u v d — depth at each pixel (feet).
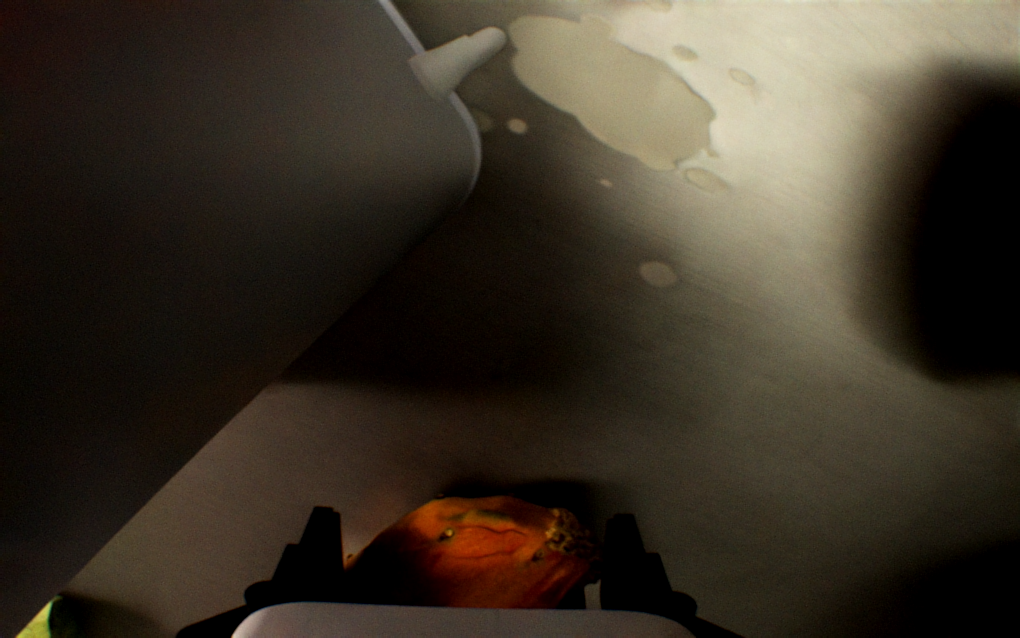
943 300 0.730
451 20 0.684
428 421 0.798
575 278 0.747
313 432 0.810
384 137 0.392
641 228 0.730
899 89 0.673
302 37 0.328
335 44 0.379
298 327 0.313
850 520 0.809
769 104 0.688
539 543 0.684
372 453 0.813
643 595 0.611
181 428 0.222
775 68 0.678
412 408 0.795
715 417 0.780
